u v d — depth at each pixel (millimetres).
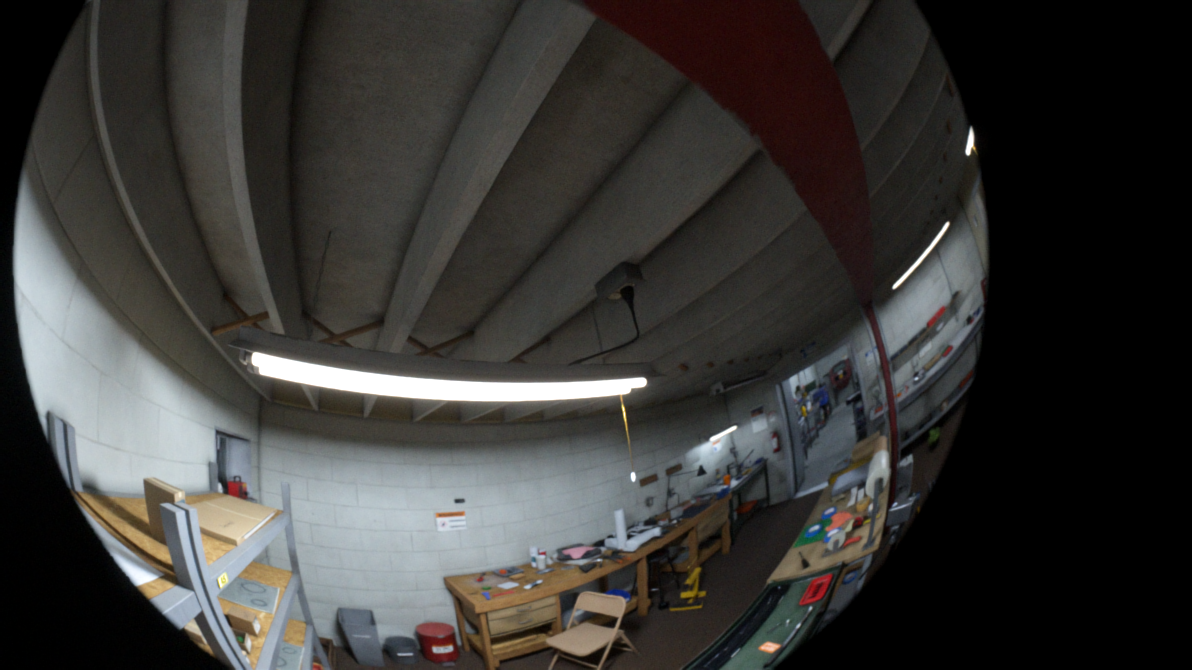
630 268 732
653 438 3390
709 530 2101
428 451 2429
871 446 869
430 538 1962
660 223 653
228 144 363
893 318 1748
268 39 314
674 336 1425
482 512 2268
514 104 403
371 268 1081
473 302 1334
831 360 7135
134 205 385
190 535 177
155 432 497
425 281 730
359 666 648
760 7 116
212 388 1100
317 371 646
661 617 1240
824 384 6618
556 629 1221
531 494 2522
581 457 2927
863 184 253
